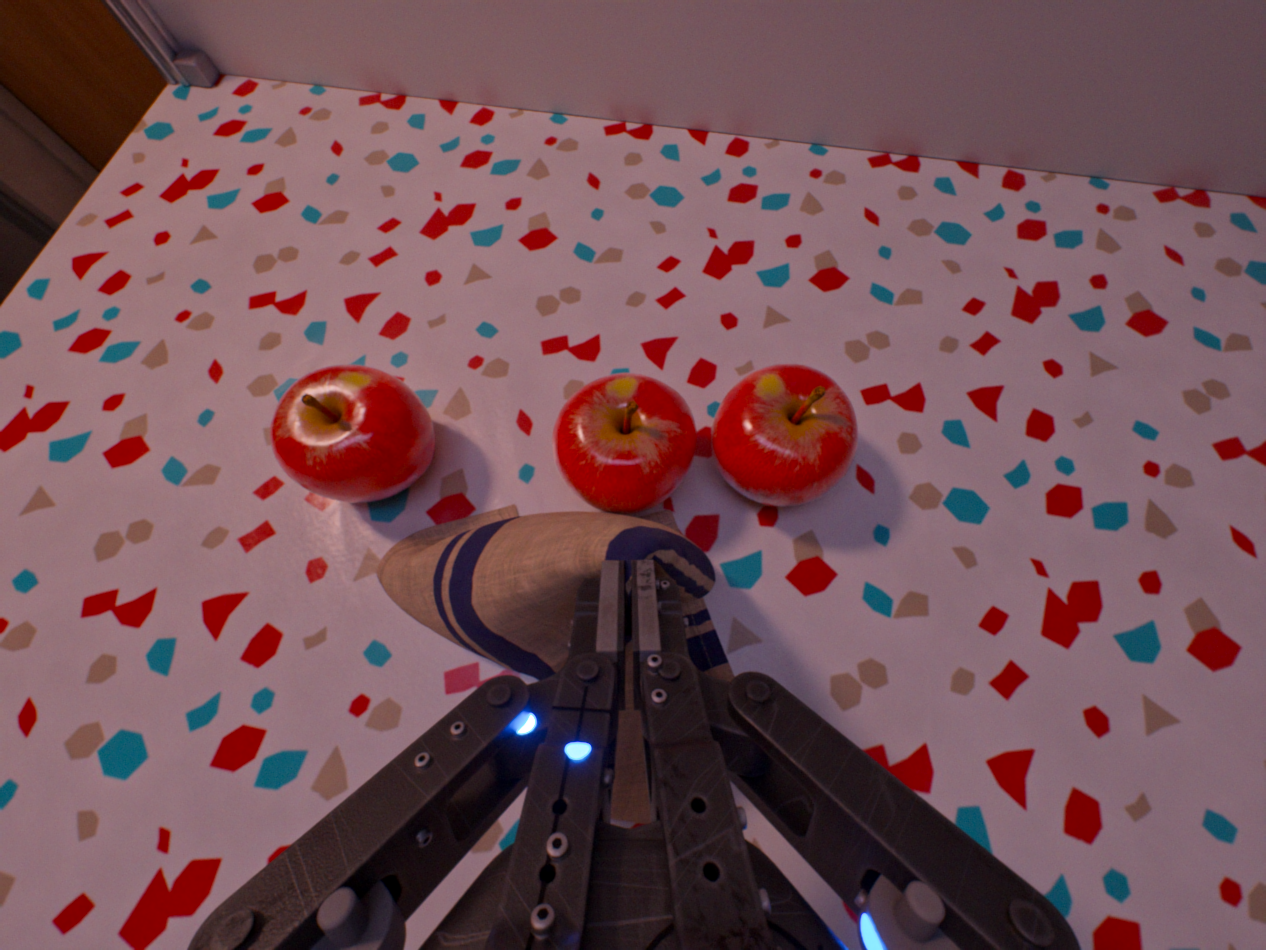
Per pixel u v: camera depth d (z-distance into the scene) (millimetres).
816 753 89
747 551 264
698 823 74
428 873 88
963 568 260
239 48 381
